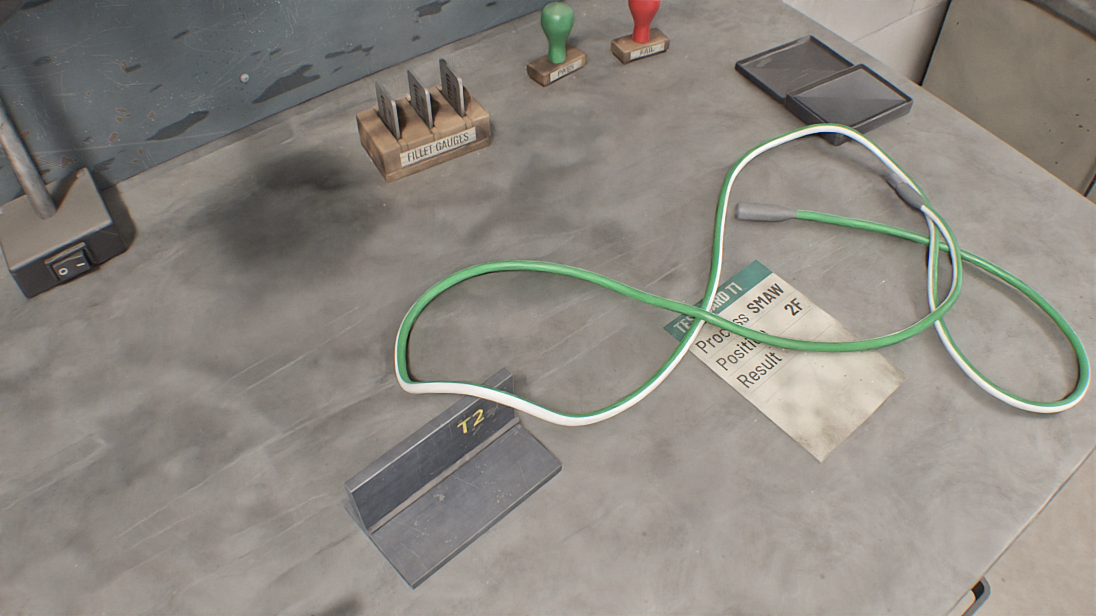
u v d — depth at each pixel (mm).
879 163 740
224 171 714
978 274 655
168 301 617
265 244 657
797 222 687
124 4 608
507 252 657
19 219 621
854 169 733
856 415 565
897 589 485
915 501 523
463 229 672
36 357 579
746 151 744
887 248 671
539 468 527
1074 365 597
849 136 738
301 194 696
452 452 514
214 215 678
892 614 475
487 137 732
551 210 688
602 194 702
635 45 820
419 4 789
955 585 486
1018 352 604
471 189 703
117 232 632
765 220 680
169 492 514
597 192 704
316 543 497
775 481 532
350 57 779
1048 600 1384
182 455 532
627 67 824
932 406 571
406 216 681
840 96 781
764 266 652
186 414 553
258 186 702
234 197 692
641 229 677
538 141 745
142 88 662
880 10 1394
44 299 615
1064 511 1499
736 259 658
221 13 667
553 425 557
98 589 469
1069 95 1351
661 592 484
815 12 1273
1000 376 589
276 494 517
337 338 599
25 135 619
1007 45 1408
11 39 566
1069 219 702
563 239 667
